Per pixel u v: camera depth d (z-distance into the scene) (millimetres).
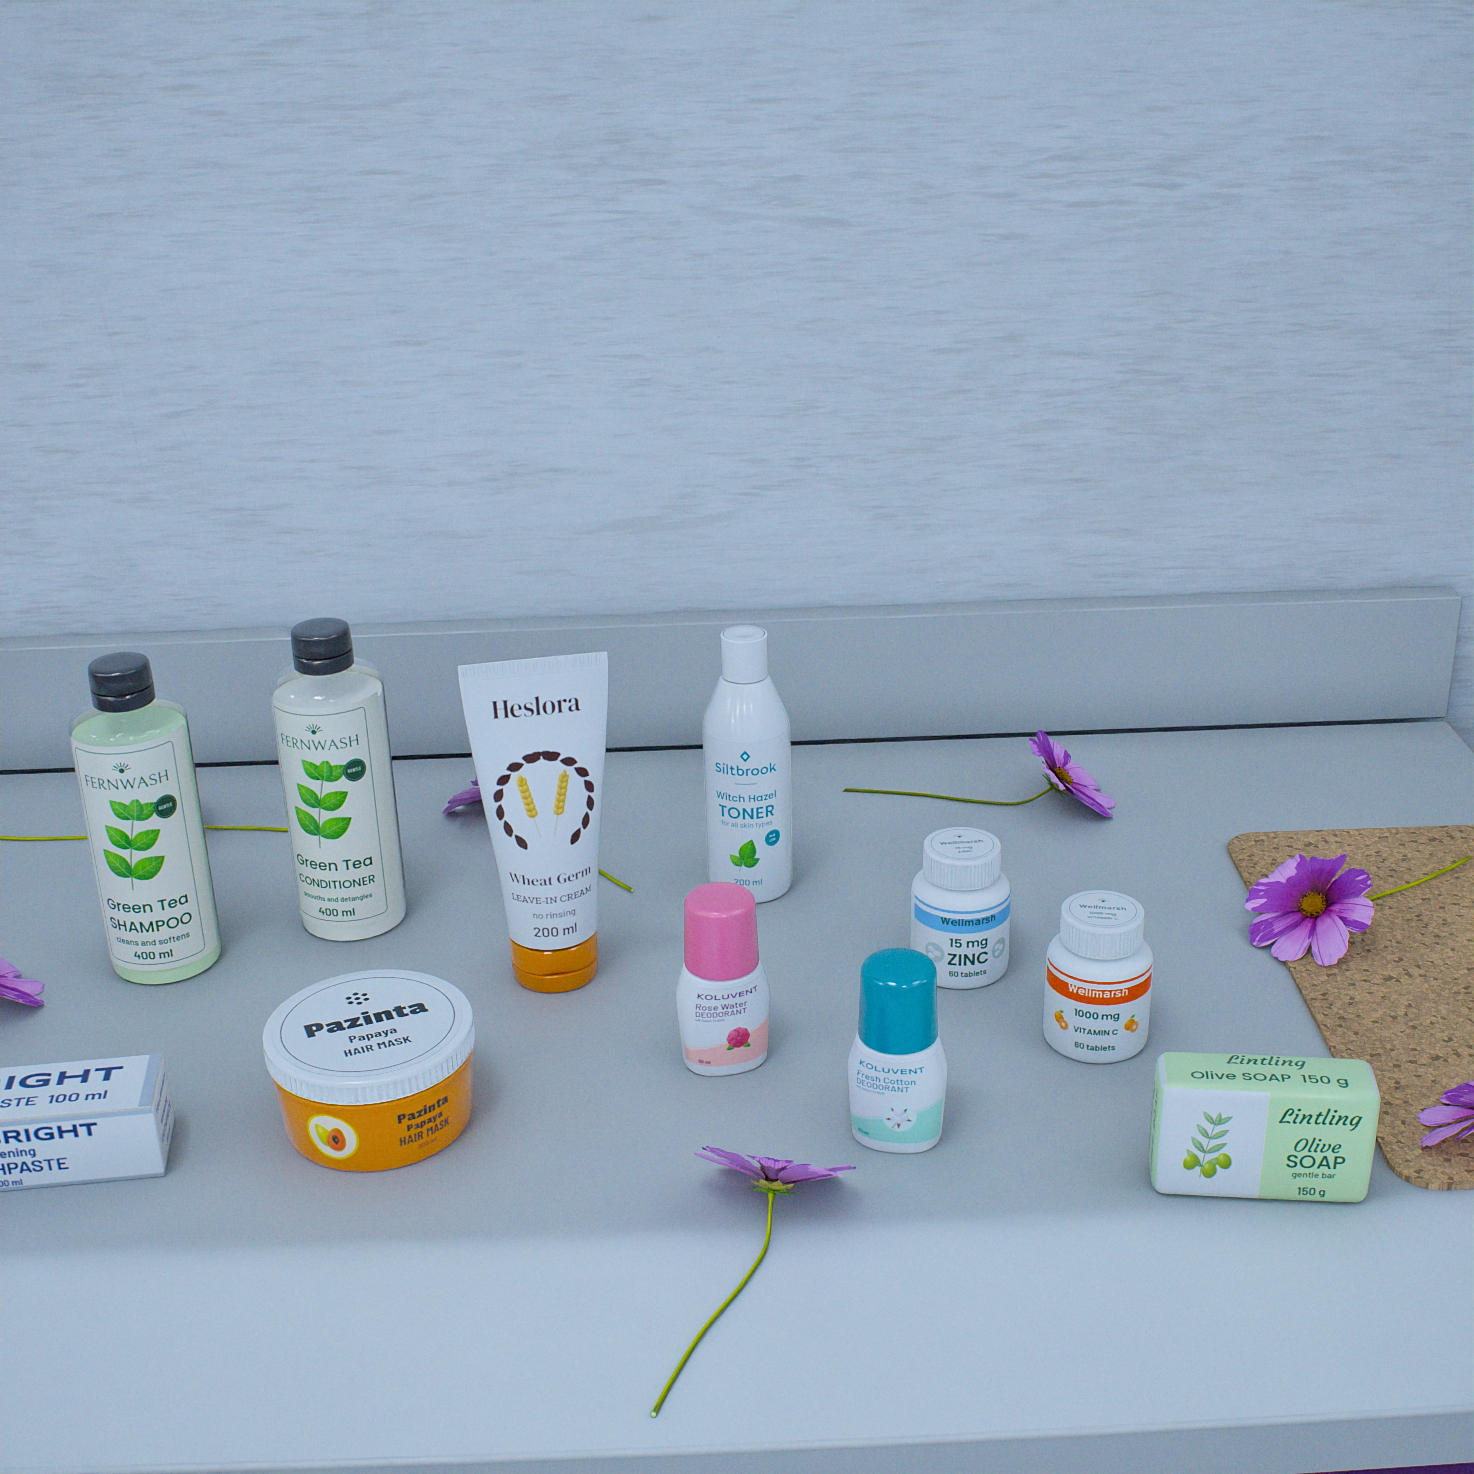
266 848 1229
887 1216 889
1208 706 1350
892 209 1228
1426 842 1192
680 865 1196
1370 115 1213
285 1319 835
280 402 1265
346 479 1288
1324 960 1065
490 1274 859
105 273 1226
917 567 1327
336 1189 916
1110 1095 969
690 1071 998
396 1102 910
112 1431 776
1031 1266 855
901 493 1305
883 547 1320
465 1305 841
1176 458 1301
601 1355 812
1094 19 1184
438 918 1144
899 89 1198
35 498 1285
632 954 1103
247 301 1237
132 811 1037
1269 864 1172
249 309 1239
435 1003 959
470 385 1265
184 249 1222
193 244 1221
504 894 1054
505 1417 780
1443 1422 771
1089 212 1233
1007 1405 780
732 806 1124
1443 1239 862
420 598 1323
